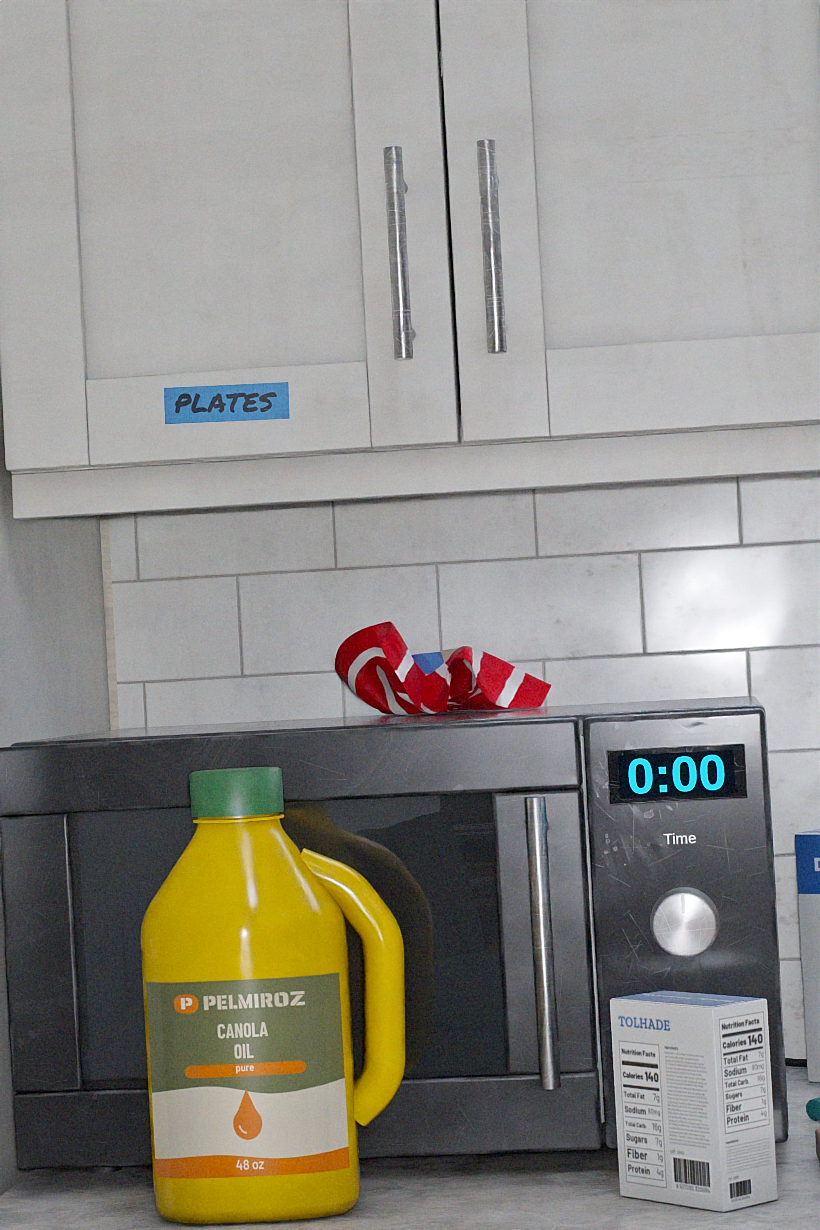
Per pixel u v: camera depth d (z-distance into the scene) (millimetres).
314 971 1602
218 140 1845
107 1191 1728
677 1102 1584
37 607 1957
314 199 1837
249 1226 1595
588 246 1817
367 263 1824
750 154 1806
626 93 1815
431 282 1820
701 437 1820
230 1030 1598
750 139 1806
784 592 2109
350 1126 1614
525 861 1708
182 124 1847
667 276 1811
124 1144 1733
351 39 1828
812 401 1792
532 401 1811
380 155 1824
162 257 1848
